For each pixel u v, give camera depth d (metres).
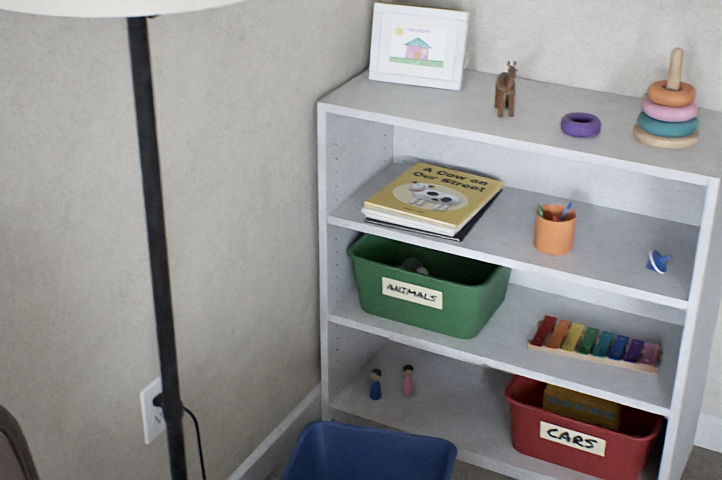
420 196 2.343
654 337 2.371
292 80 2.157
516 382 2.403
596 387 2.207
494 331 2.390
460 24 2.240
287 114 2.169
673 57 1.985
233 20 1.924
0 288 1.547
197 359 2.068
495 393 2.614
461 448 2.431
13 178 1.521
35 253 1.596
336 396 2.597
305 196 2.315
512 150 2.431
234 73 1.965
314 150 2.305
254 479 2.367
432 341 2.354
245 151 2.058
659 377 2.238
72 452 1.782
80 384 1.761
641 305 2.441
